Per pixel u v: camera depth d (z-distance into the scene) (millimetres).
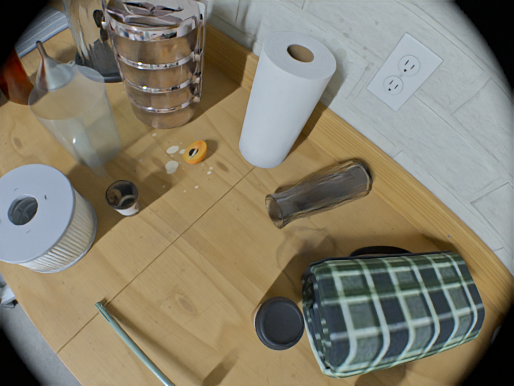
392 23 328
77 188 424
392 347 316
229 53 559
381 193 536
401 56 344
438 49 309
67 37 580
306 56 355
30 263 300
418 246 512
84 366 316
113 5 317
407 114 407
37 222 300
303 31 430
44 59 458
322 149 570
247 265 427
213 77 603
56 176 330
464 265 411
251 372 359
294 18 423
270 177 512
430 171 447
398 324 327
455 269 401
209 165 496
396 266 386
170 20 321
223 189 479
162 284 388
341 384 372
